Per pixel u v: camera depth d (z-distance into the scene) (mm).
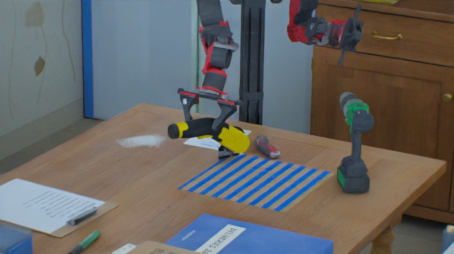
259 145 3582
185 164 3491
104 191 3311
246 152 3579
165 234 3073
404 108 4859
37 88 5747
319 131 5058
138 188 3332
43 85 5783
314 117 5051
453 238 3327
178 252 2772
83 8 5924
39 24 5678
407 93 4835
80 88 6046
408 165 3504
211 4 3707
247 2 3816
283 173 3437
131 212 3190
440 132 4816
